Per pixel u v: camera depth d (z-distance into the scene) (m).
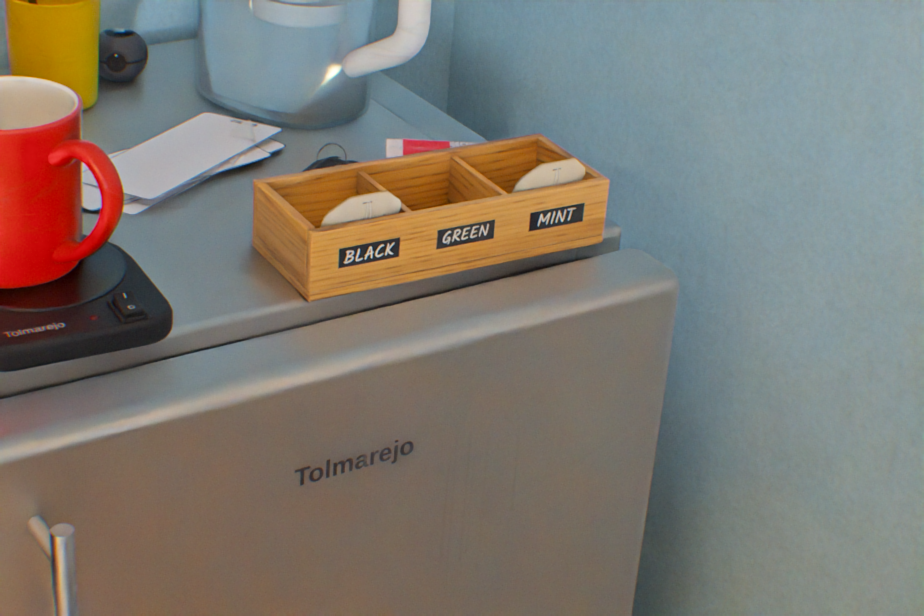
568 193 1.073
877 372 1.208
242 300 1.007
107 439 0.897
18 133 0.911
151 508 0.932
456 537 1.074
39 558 0.905
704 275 1.345
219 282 1.024
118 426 0.899
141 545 0.939
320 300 1.019
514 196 1.054
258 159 1.168
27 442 0.875
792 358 1.279
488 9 1.518
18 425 0.882
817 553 1.299
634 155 1.388
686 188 1.342
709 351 1.358
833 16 1.174
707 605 1.427
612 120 1.402
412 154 1.099
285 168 1.175
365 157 1.200
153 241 1.066
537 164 1.145
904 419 1.195
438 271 1.048
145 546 0.941
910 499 1.205
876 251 1.185
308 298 1.010
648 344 1.095
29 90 0.980
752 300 1.303
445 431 1.029
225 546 0.972
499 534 1.094
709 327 1.352
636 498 1.154
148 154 1.169
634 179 1.394
